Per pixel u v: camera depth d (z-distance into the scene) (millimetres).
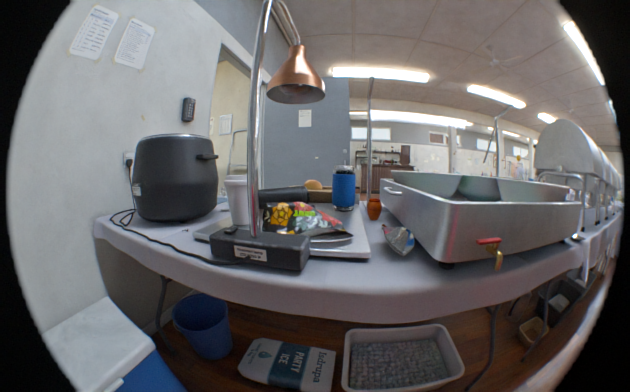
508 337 457
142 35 468
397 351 643
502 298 196
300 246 279
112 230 368
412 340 693
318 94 564
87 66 233
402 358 592
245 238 301
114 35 295
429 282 236
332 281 265
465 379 368
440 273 255
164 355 507
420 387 363
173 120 905
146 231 397
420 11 1585
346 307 251
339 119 2091
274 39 2202
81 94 263
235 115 2563
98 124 410
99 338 175
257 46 260
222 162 2690
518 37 975
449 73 3134
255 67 266
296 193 652
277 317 1013
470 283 215
